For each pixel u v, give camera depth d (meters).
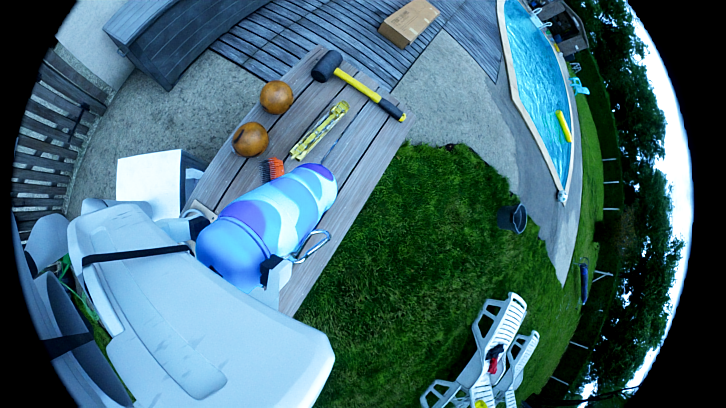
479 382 1.301
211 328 0.058
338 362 1.292
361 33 1.348
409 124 0.622
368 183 0.577
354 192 0.564
